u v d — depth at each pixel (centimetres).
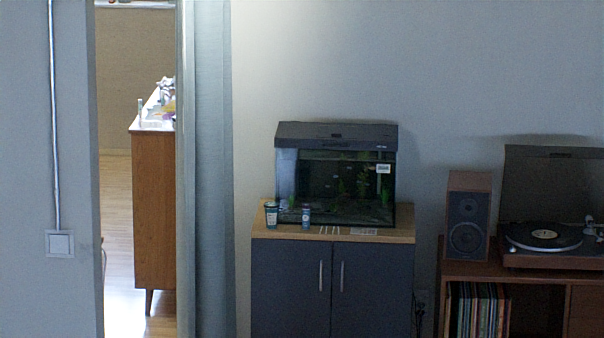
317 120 546.9
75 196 398.0
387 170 513.4
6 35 386.3
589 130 536.4
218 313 533.3
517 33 528.5
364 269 516.9
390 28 533.3
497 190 547.4
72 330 410.5
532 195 546.4
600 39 525.6
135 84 848.3
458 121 541.0
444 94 538.5
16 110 392.4
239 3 536.7
